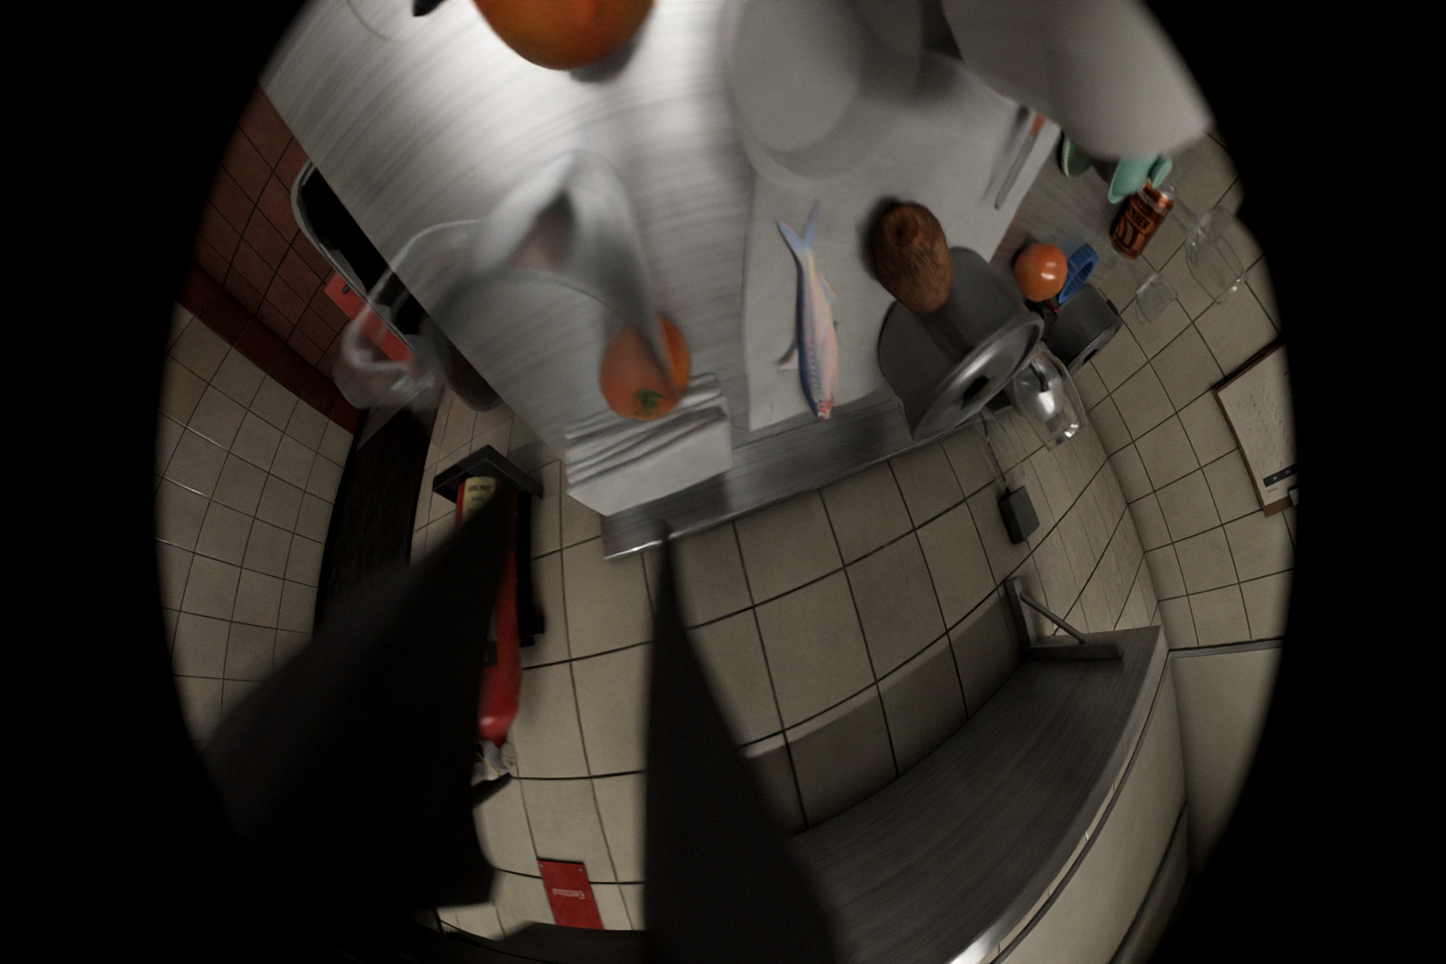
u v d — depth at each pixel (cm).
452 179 7.0
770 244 17.5
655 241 15.2
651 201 13.0
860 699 30.9
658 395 19.4
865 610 34.9
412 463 50.9
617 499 29.2
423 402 59.3
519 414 22.1
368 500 48.3
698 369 26.4
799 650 33.9
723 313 21.8
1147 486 26.6
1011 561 34.5
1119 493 35.1
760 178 13.4
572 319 17.4
